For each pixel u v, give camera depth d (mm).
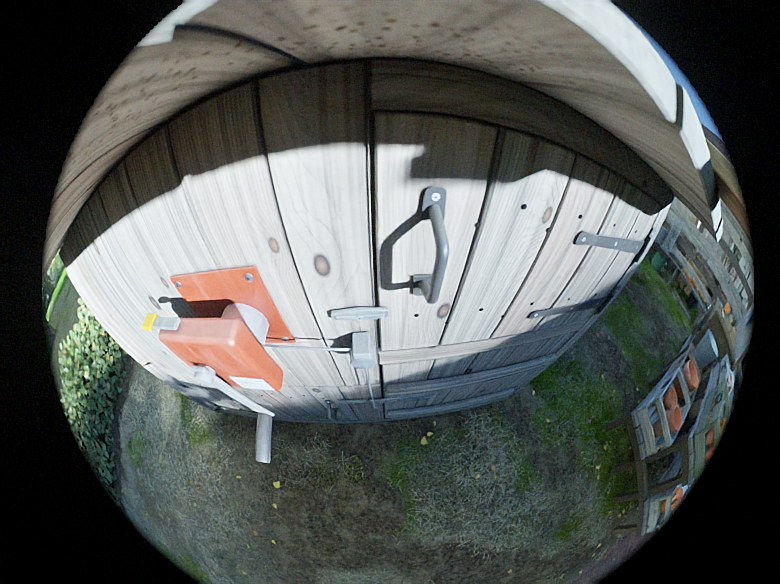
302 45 51
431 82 106
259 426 274
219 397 558
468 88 109
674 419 259
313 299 249
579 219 201
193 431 630
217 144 109
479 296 281
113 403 412
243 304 231
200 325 159
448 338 351
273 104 102
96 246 97
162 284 190
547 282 280
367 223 189
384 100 115
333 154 141
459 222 197
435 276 178
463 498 594
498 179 167
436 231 166
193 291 204
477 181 168
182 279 187
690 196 64
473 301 287
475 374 487
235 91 84
